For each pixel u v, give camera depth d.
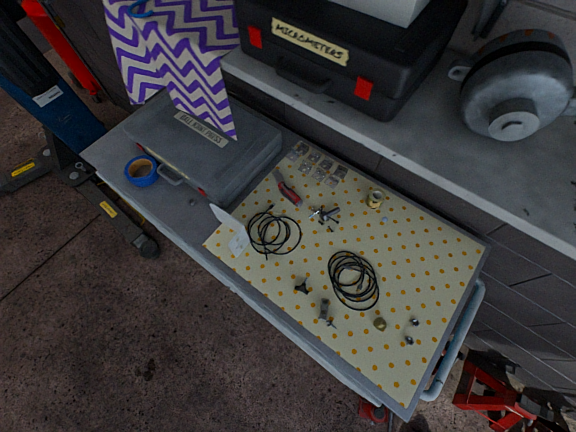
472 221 0.900
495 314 1.224
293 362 1.663
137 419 1.558
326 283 0.833
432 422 1.525
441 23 0.438
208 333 1.742
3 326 1.785
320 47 0.453
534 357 1.287
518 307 1.084
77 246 2.011
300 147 1.052
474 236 0.889
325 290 0.824
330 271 0.839
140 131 0.977
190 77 0.697
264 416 1.552
